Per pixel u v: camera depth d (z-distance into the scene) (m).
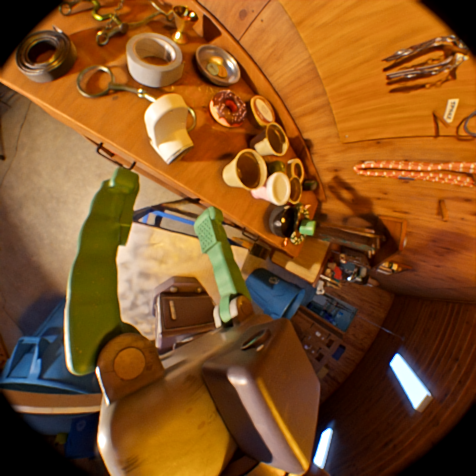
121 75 0.089
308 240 1.572
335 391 1.650
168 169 0.212
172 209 0.962
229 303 0.070
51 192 0.331
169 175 0.217
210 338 0.050
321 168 0.472
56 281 0.398
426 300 0.814
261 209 0.402
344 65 0.105
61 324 0.256
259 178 0.280
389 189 0.315
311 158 0.440
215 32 0.109
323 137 0.328
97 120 0.101
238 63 0.184
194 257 0.416
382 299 2.189
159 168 0.201
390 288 1.689
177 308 0.280
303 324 3.180
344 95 0.164
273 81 0.223
